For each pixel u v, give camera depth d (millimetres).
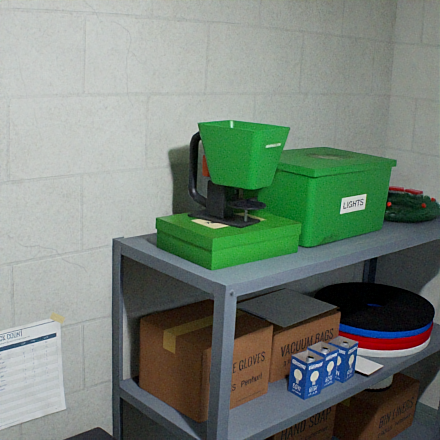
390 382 2421
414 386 2470
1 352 1647
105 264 1809
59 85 1595
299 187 1788
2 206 1567
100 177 1736
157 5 1729
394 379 2501
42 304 1701
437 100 2369
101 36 1640
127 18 1678
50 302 1717
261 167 1608
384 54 2441
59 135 1627
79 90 1636
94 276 1793
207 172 1740
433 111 2388
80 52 1612
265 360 1856
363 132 2453
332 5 2188
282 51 2077
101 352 1865
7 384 1677
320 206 1797
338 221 1872
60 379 1788
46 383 1759
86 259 1763
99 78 1666
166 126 1842
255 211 1851
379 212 2010
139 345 1954
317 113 2254
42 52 1544
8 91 1510
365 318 2185
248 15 1949
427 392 2562
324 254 1763
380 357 2156
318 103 2246
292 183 1804
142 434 2042
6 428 1704
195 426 1706
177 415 1756
